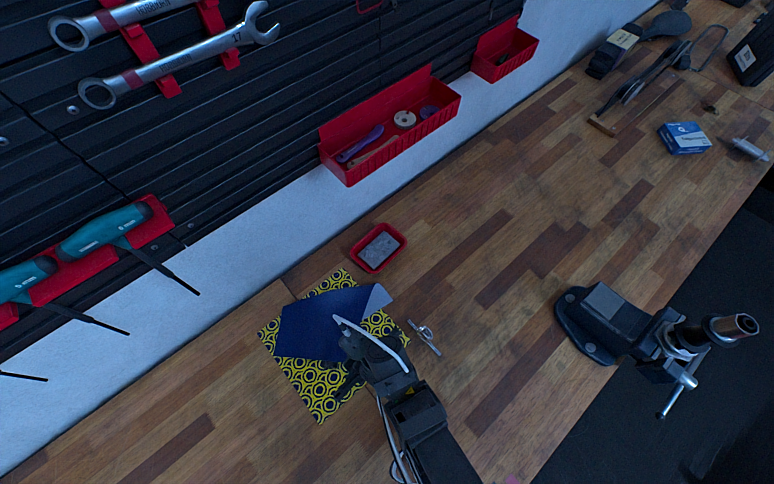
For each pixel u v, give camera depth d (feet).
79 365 1.917
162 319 2.140
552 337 2.459
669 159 3.270
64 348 1.753
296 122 1.637
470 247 2.797
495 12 2.118
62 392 1.977
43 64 0.897
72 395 2.057
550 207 2.993
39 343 1.625
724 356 5.078
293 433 2.157
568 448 4.499
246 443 2.128
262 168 1.692
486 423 2.196
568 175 3.164
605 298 2.269
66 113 1.002
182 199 1.495
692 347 1.870
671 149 3.287
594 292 2.288
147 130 1.195
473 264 2.725
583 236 2.858
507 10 2.193
